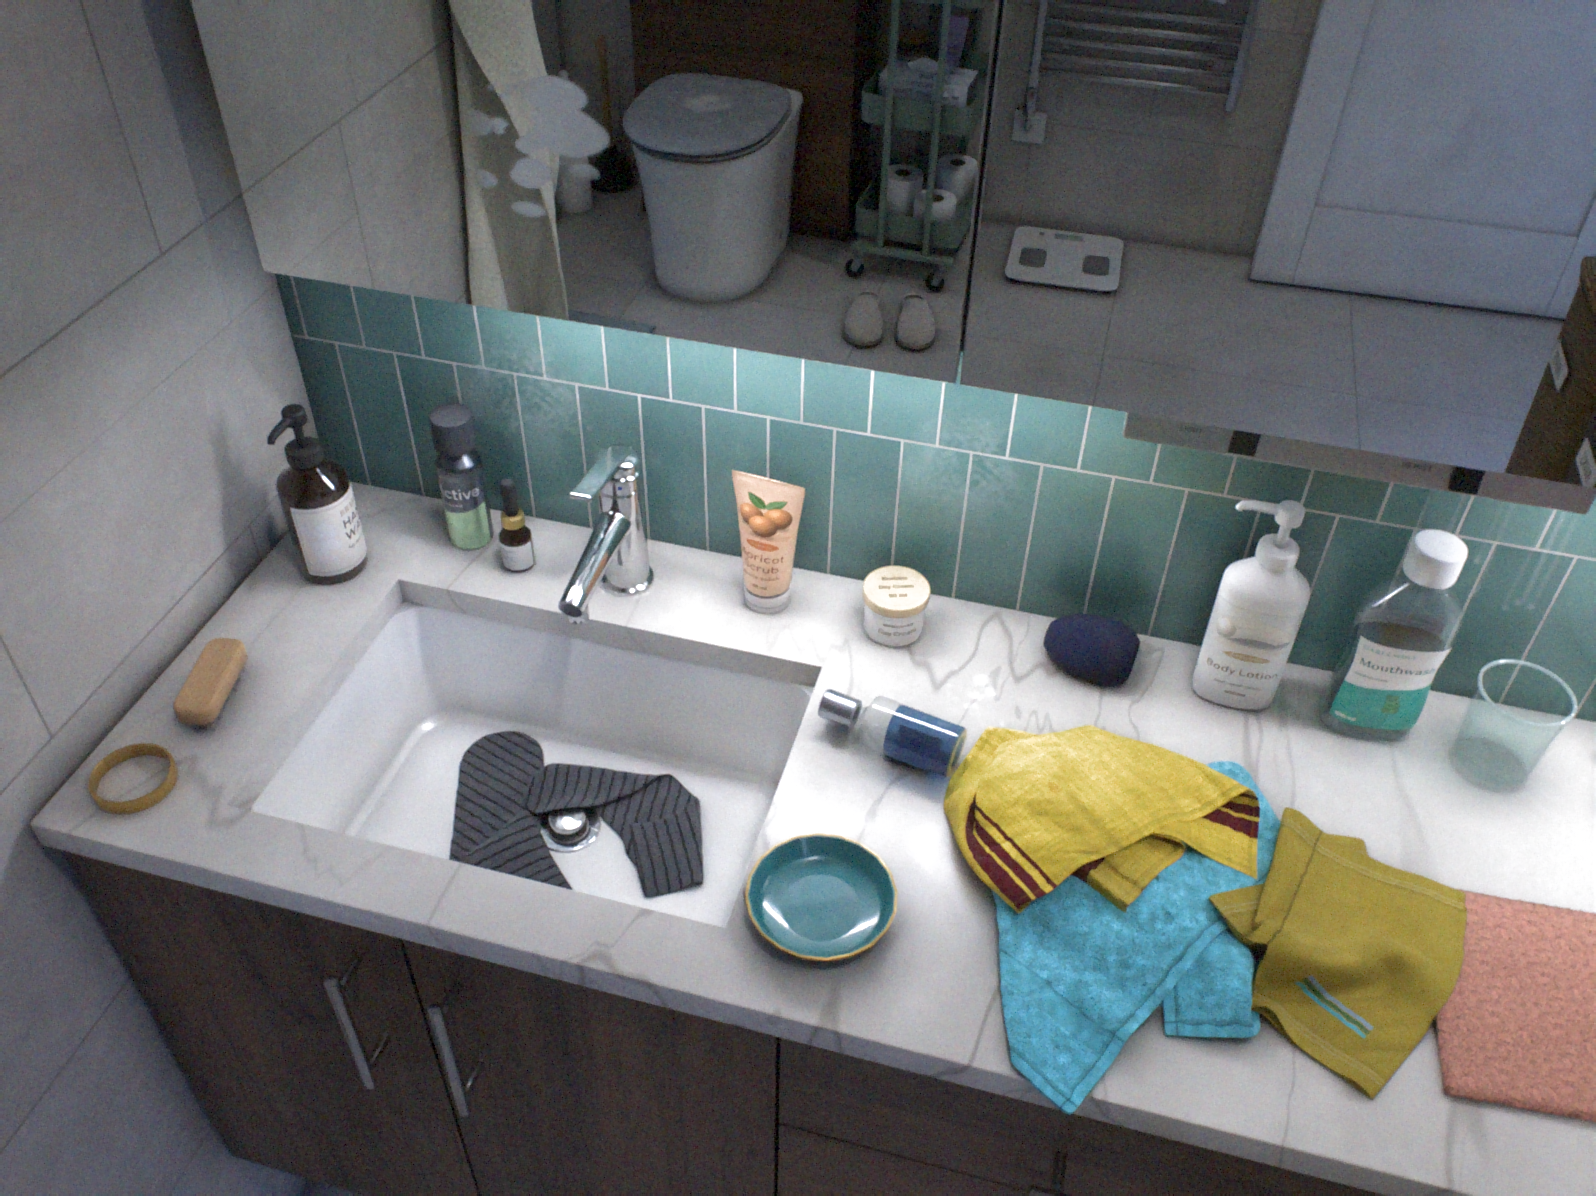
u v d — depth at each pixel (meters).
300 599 1.343
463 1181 1.412
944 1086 1.033
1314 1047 0.996
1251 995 1.002
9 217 1.000
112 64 1.069
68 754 1.171
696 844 1.314
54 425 1.082
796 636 1.317
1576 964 1.044
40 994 1.195
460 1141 1.348
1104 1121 0.982
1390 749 1.221
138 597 1.221
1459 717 1.252
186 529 1.269
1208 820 1.118
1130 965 1.020
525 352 1.308
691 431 1.316
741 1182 1.236
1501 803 1.176
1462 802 1.176
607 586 1.359
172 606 1.271
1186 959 1.015
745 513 1.284
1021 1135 1.050
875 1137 1.114
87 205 1.072
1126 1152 1.024
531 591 1.358
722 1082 1.123
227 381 1.287
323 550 1.328
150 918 1.211
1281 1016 1.006
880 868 1.088
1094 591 1.310
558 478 1.403
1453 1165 0.933
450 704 1.448
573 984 1.084
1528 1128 0.954
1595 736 1.237
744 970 1.038
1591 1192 0.921
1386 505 1.164
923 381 1.209
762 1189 1.234
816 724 1.230
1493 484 0.999
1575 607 1.179
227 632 1.306
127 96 1.091
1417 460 1.002
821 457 1.294
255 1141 1.498
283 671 1.268
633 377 1.292
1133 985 1.015
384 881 1.093
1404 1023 1.011
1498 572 1.177
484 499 1.379
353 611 1.331
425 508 1.455
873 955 1.050
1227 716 1.247
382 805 1.359
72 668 1.156
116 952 1.288
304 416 1.260
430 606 1.382
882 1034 0.999
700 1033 1.081
